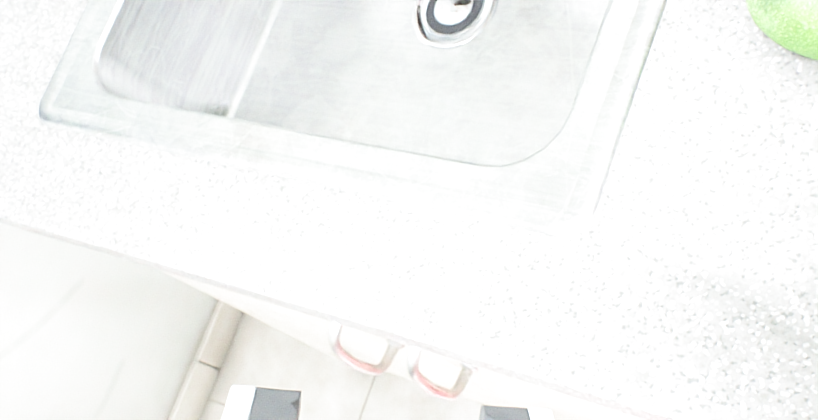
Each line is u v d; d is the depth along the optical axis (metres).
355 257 0.694
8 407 1.477
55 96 0.899
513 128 0.879
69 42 0.919
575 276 0.616
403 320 0.658
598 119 0.648
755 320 0.560
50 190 0.859
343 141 0.736
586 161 0.639
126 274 1.616
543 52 0.895
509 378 1.012
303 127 0.988
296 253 0.718
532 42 0.905
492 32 0.929
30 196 0.867
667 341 0.576
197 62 0.995
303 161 0.744
